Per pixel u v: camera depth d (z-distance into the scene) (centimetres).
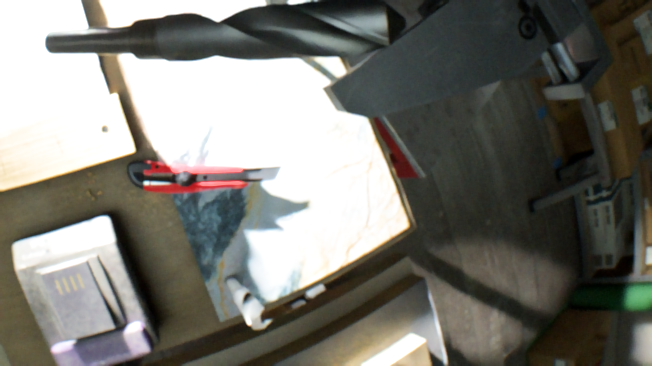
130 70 49.9
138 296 34.9
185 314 37.9
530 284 92.2
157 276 39.9
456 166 118.2
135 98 48.8
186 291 39.1
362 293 42.9
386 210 42.4
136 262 40.5
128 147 42.2
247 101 48.6
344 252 40.5
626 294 45.0
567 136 115.3
